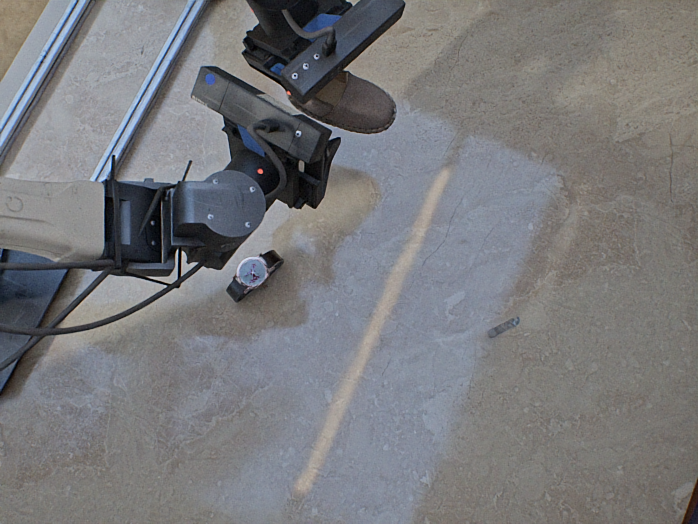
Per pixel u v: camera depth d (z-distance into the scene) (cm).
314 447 85.4
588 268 89.8
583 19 96.7
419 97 94.5
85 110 94.1
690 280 89.5
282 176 57.6
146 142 93.2
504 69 95.3
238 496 84.3
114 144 91.0
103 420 86.0
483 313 88.6
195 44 96.0
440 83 94.9
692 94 94.5
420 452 85.3
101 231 57.3
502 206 91.4
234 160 65.6
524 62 95.5
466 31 96.4
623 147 93.0
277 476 84.7
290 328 88.3
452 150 93.0
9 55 175.4
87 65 95.4
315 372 87.2
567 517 83.7
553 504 84.0
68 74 95.1
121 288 89.3
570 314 88.6
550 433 85.7
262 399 86.5
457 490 84.4
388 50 95.8
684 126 93.6
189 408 86.3
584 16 96.8
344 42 59.8
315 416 86.1
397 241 90.5
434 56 95.6
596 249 90.3
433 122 93.7
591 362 87.4
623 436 85.6
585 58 95.6
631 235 90.6
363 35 60.0
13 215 52.7
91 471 84.8
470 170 92.4
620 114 93.9
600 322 88.4
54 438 85.6
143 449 85.3
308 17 64.5
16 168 92.5
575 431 85.7
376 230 90.8
